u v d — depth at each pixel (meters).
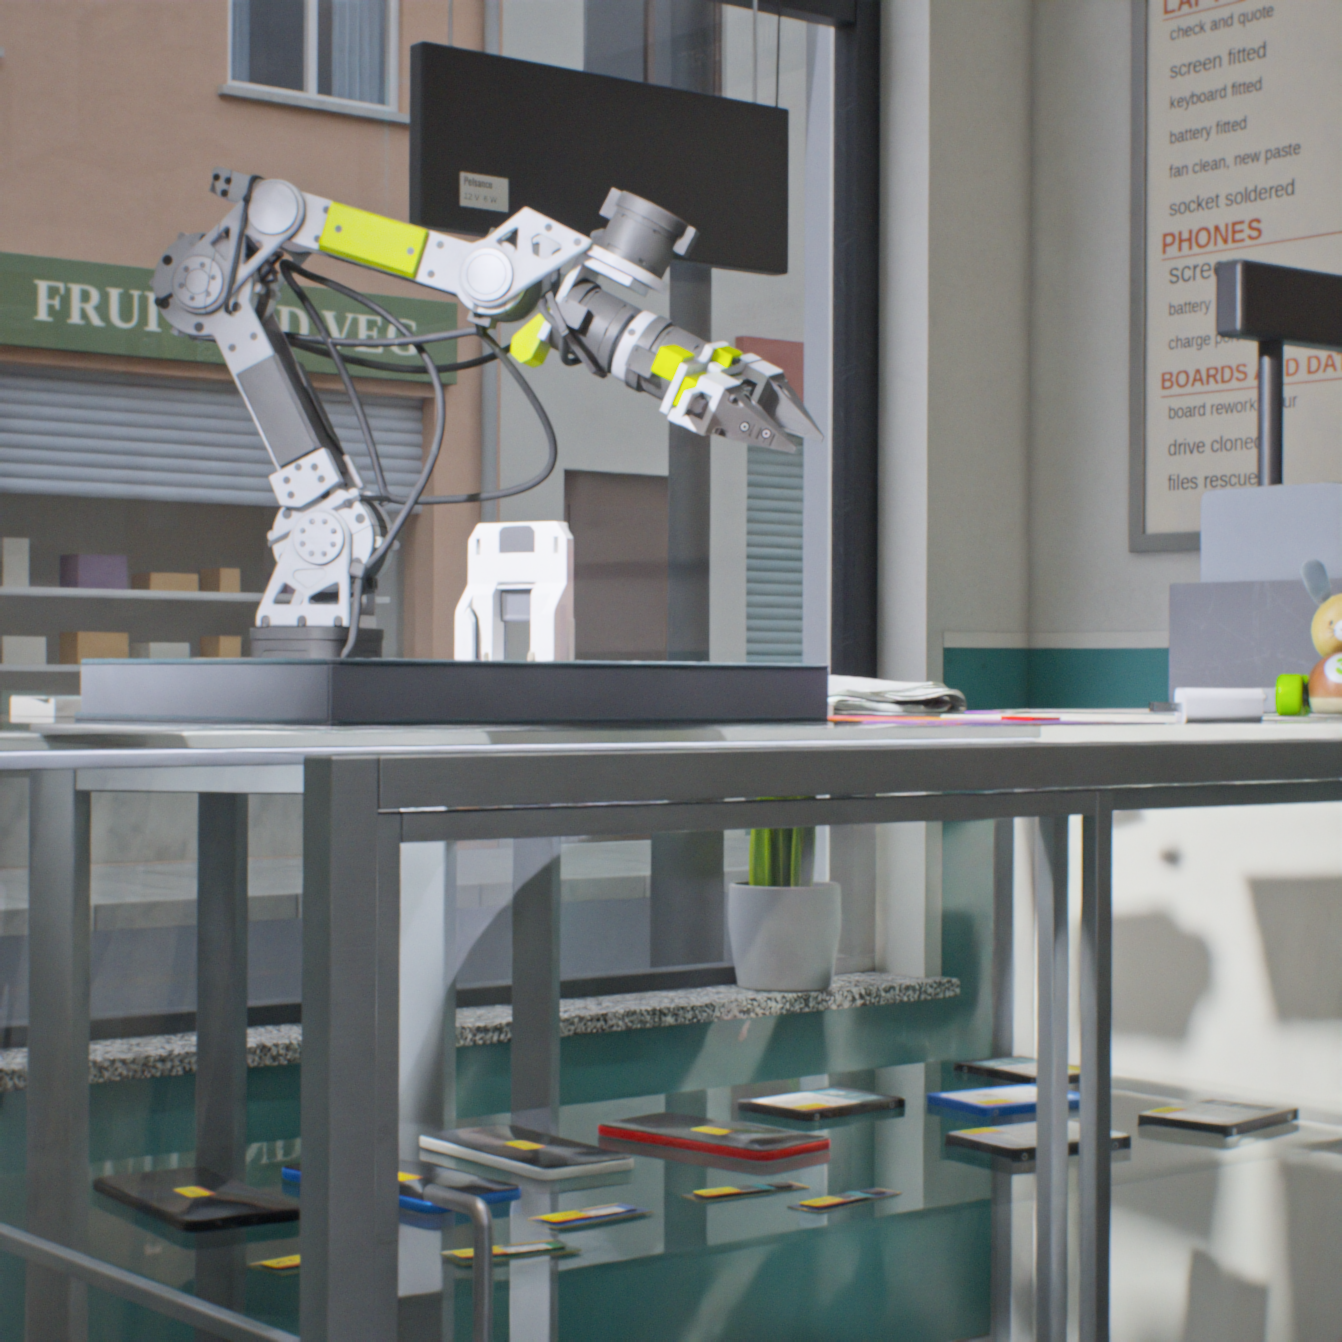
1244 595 2.089
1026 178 3.698
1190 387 3.466
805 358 3.845
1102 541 3.594
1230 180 3.416
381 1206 1.177
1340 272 3.280
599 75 3.283
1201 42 3.455
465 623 1.776
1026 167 3.698
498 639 1.783
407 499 2.148
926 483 3.577
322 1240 1.157
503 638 1.788
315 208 2.089
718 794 1.292
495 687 1.379
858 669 3.627
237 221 2.093
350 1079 1.160
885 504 3.640
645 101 3.329
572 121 3.257
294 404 2.087
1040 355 3.687
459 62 3.151
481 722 1.372
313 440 2.085
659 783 1.268
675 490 5.921
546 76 3.232
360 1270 1.163
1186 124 3.474
